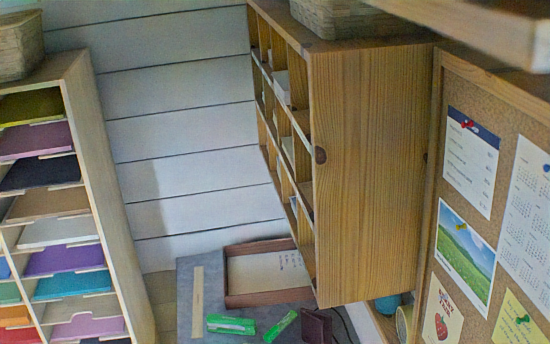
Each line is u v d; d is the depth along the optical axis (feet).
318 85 2.064
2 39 3.238
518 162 1.581
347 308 4.358
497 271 1.800
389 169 2.304
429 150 2.237
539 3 0.647
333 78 2.061
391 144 2.247
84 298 4.469
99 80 4.394
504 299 1.762
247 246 5.192
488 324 1.904
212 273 5.028
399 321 3.264
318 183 2.269
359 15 2.155
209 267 5.121
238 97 4.702
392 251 2.525
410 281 2.644
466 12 0.681
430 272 2.447
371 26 2.191
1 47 3.264
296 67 2.569
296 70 2.576
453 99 1.978
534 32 0.544
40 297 4.064
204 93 4.626
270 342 4.110
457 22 0.711
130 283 4.621
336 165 2.244
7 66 3.347
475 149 1.856
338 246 2.447
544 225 1.476
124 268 4.460
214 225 5.270
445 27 0.751
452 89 1.973
